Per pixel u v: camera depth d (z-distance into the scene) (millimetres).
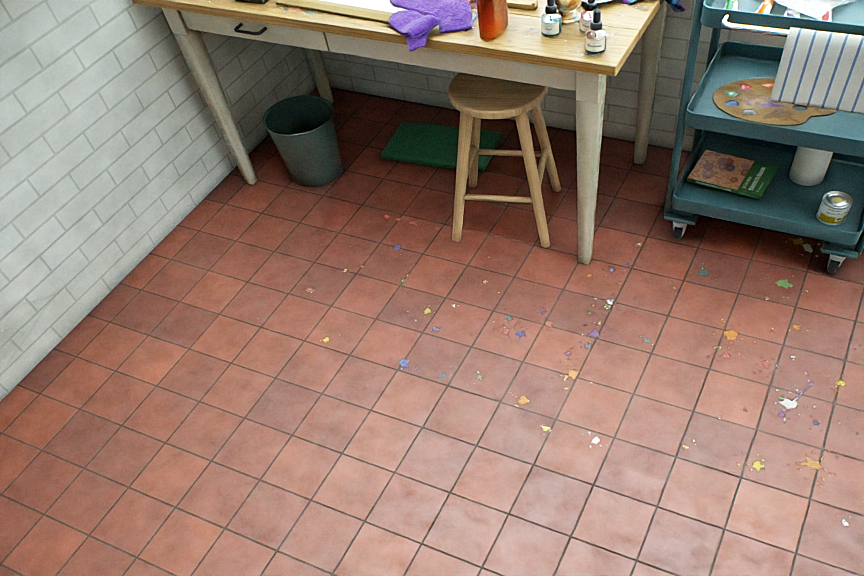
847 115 2020
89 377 2332
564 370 2171
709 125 2022
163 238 2701
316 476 2035
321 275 2508
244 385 2252
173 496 2041
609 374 2147
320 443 2099
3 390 2306
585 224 2275
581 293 2346
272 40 2206
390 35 1946
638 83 2580
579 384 2136
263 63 2879
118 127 2381
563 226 2538
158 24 2394
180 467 2096
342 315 2388
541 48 1825
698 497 1890
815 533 1805
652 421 2038
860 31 1677
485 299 2370
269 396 2218
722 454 1957
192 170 2724
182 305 2486
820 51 1687
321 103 2715
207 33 2586
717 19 1788
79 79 2207
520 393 2137
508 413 2099
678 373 2126
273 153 2953
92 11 2176
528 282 2396
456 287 2414
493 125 2924
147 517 2009
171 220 2708
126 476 2095
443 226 2597
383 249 2556
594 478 1950
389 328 2335
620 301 2310
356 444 2085
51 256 2310
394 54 2063
